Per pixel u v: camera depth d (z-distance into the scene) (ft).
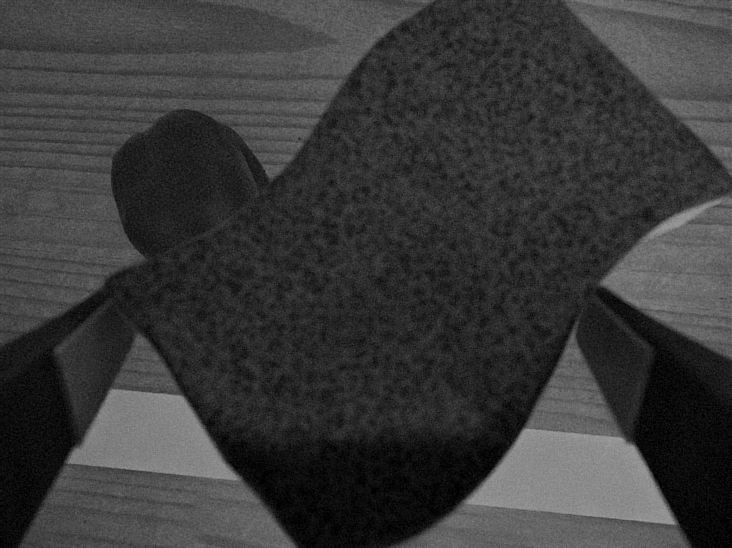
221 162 0.908
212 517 0.998
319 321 0.349
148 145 0.944
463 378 0.339
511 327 0.353
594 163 0.378
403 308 0.351
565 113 0.388
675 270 1.092
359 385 0.337
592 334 0.382
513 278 0.359
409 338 0.346
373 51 0.394
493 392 0.338
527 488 1.001
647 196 0.374
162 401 1.047
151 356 1.068
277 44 1.225
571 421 1.028
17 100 1.202
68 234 1.128
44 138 1.180
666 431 0.297
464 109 0.386
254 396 0.334
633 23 1.224
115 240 1.124
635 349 0.324
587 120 0.386
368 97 0.384
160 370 1.061
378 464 0.326
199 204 0.884
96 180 1.155
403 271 0.357
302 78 1.204
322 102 1.190
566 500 0.995
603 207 0.372
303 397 0.334
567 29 0.405
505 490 1.001
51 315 1.089
